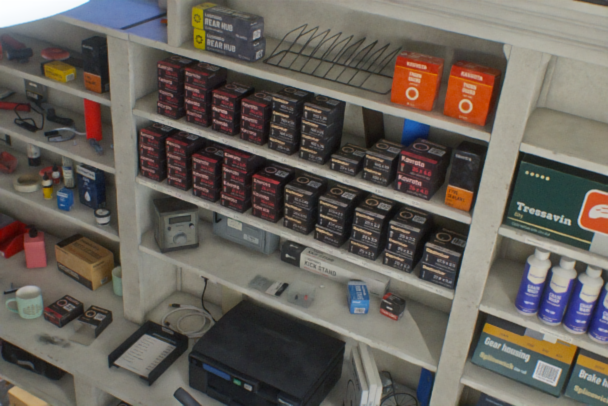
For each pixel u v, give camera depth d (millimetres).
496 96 1875
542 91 1993
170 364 2693
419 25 2091
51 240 3309
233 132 2262
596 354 2132
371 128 2231
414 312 2464
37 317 2866
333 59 2173
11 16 520
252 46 2108
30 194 2908
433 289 2128
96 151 2657
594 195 1800
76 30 2735
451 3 1724
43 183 2849
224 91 2237
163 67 2279
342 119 2169
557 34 1650
